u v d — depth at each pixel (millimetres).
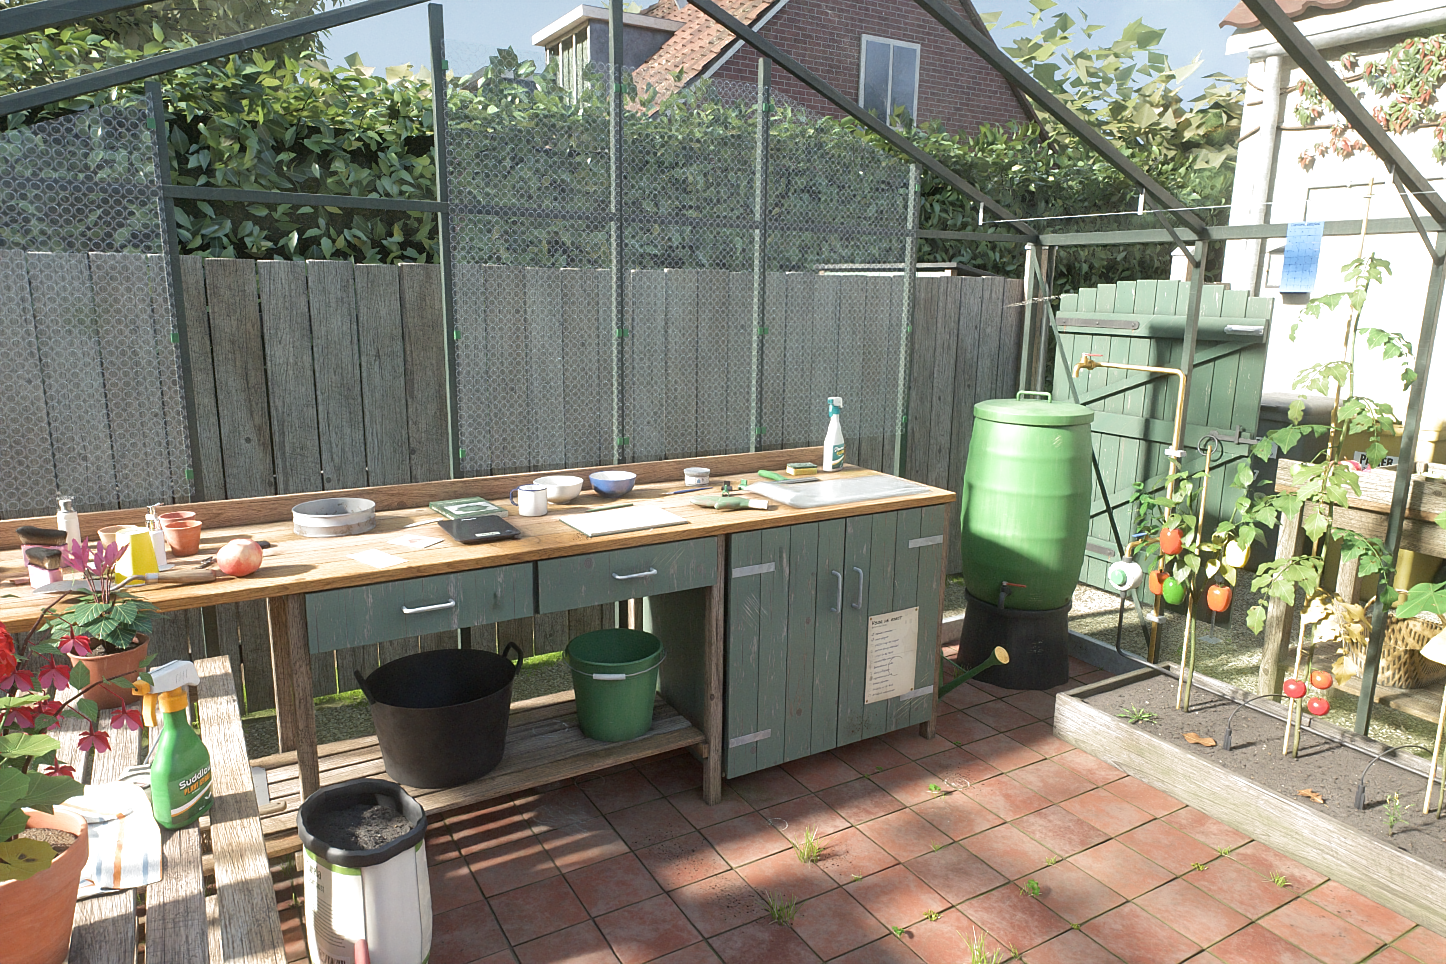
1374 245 5064
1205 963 2209
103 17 15594
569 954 2198
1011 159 6821
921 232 3645
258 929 1092
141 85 4446
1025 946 2251
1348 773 2833
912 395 4601
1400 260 4967
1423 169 4844
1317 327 5346
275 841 2247
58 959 1024
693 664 2904
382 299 3266
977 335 4749
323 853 1974
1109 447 4655
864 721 3063
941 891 2447
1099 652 3900
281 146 4584
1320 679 2756
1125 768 3058
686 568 2601
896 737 3274
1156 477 4421
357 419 3297
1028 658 3667
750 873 2508
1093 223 7436
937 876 2509
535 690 3597
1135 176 3114
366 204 2614
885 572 2989
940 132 6551
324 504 2598
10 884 945
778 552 2755
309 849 2005
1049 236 3917
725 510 2794
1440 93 4755
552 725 2847
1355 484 2583
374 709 2460
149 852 1227
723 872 2517
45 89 2224
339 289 3190
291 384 3169
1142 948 2253
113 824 1292
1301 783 2765
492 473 3585
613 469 3082
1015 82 2792
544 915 2330
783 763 3082
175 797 1272
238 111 4328
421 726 2410
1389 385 5063
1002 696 3619
